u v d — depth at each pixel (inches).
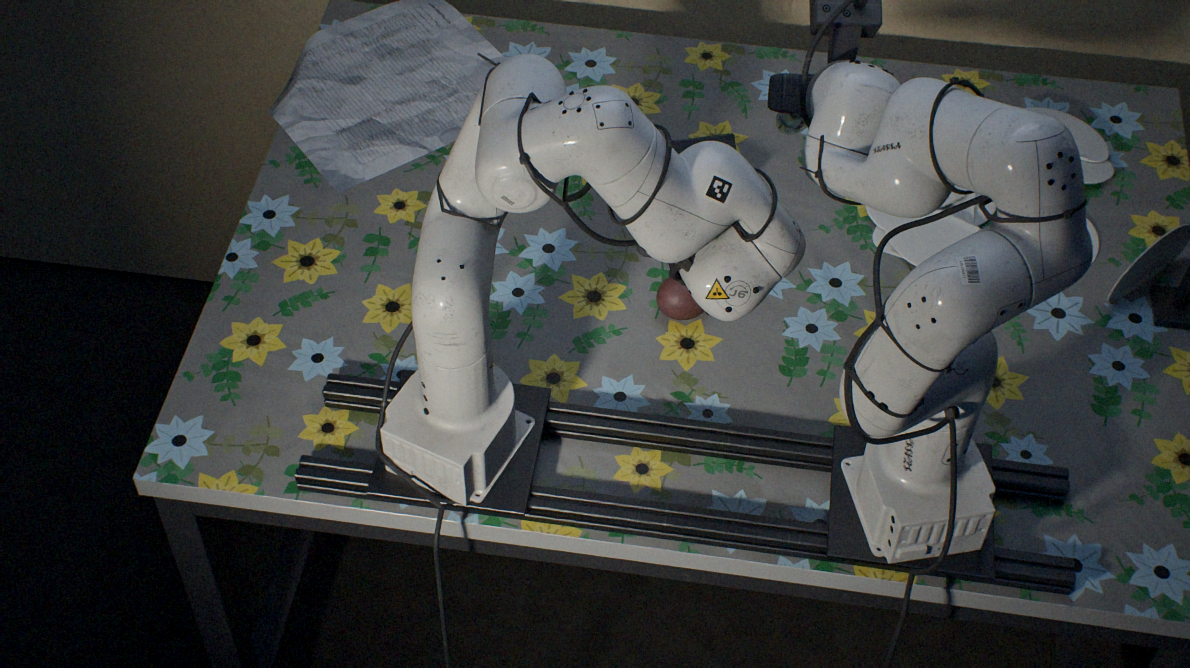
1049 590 66.39
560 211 80.61
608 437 70.74
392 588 102.90
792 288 77.48
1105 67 92.62
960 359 58.67
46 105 107.38
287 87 86.87
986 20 91.22
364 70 87.35
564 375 73.62
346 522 70.35
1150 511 69.38
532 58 57.85
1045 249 51.67
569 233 79.61
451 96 86.11
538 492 67.86
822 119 58.12
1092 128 84.56
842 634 101.41
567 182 56.48
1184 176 83.14
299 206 80.44
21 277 119.85
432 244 61.85
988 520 64.39
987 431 72.02
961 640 101.34
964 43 92.66
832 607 102.67
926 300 51.25
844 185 56.95
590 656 99.99
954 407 59.73
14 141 110.55
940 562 60.97
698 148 56.65
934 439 62.01
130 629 100.65
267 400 72.32
